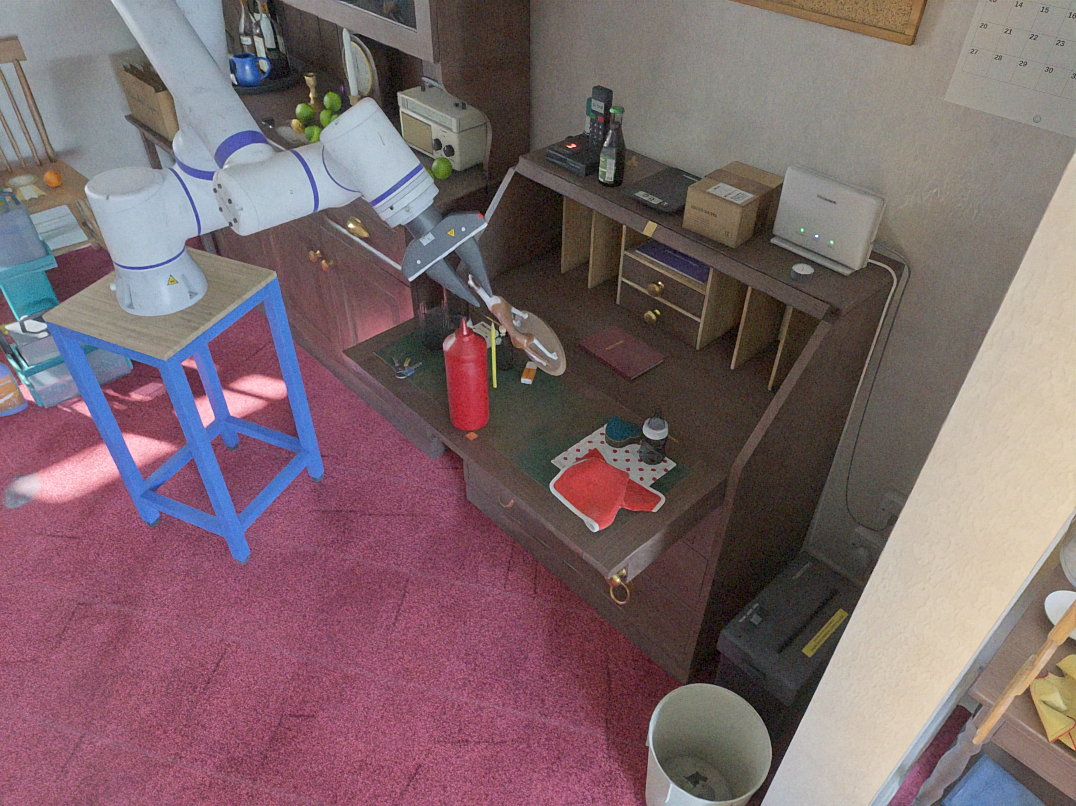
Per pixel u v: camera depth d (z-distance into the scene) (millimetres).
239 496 2374
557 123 2049
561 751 1800
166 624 2036
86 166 3324
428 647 1997
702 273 1685
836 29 1413
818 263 1474
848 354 1511
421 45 1788
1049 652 912
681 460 1473
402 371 1653
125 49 3210
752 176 1556
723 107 1659
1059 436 636
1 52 2864
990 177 1334
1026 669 913
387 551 2226
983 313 1448
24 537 2244
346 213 2164
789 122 1563
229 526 2068
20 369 2687
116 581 2135
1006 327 628
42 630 2018
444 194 2023
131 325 1772
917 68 1342
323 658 1969
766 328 1696
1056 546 1548
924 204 1438
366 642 2005
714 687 1629
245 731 1825
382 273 2164
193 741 1805
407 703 1883
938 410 1606
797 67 1499
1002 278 1395
